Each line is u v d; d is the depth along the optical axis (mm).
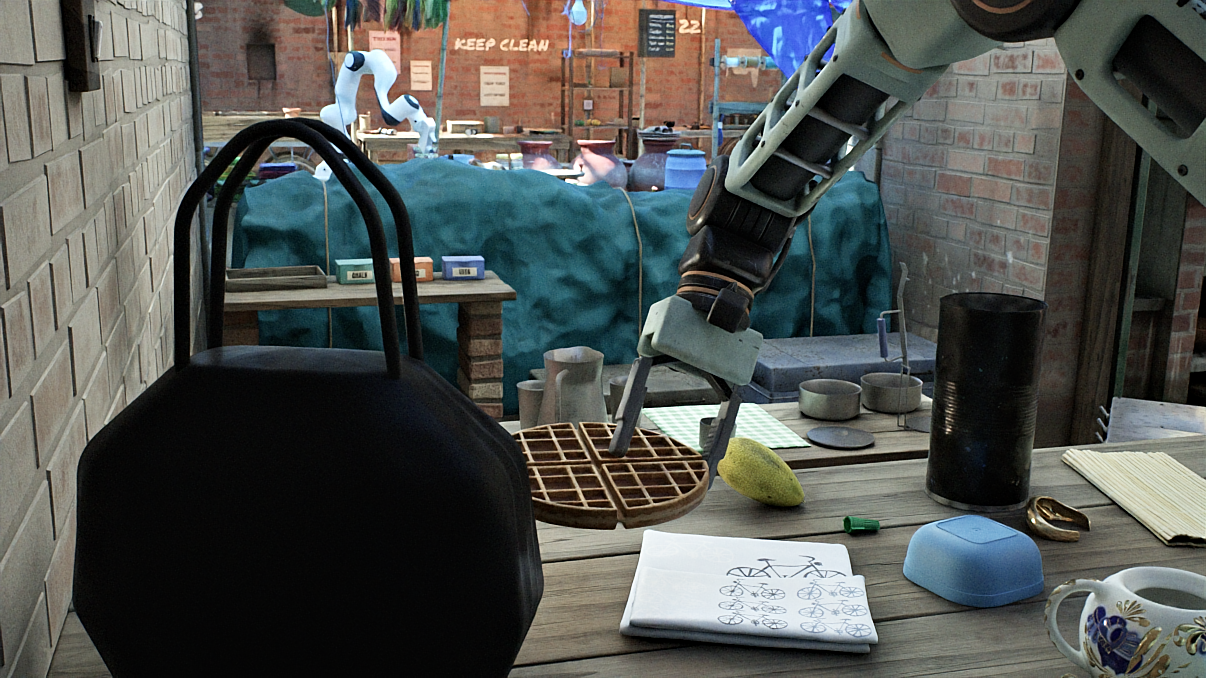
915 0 750
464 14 12202
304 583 724
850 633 874
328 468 712
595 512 852
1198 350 5268
